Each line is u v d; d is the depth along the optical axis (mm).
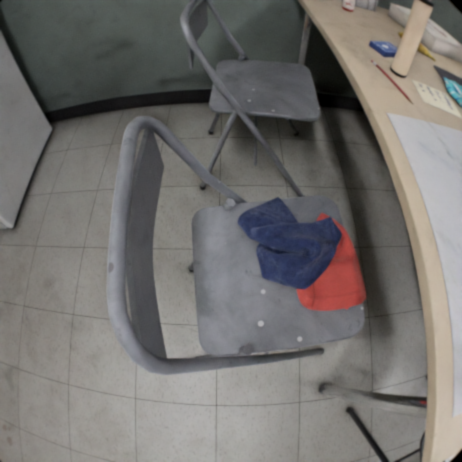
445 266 314
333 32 619
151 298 398
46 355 937
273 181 1277
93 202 1256
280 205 687
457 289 297
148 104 1531
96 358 945
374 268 1080
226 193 664
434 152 409
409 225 364
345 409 836
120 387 898
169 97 1493
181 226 1187
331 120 1465
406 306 997
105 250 1146
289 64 988
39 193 1300
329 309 577
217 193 1254
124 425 829
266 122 1451
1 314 1004
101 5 905
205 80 1394
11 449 698
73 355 945
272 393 887
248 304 591
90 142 1439
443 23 800
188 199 1244
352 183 1269
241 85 916
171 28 1085
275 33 1110
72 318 1014
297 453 771
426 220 350
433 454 198
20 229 1206
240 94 891
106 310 1032
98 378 909
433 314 289
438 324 282
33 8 799
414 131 431
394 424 777
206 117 1478
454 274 308
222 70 966
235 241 655
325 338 550
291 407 859
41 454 719
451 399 231
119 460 756
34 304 1035
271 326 568
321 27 640
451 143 424
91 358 944
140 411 858
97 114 1551
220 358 430
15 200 1174
